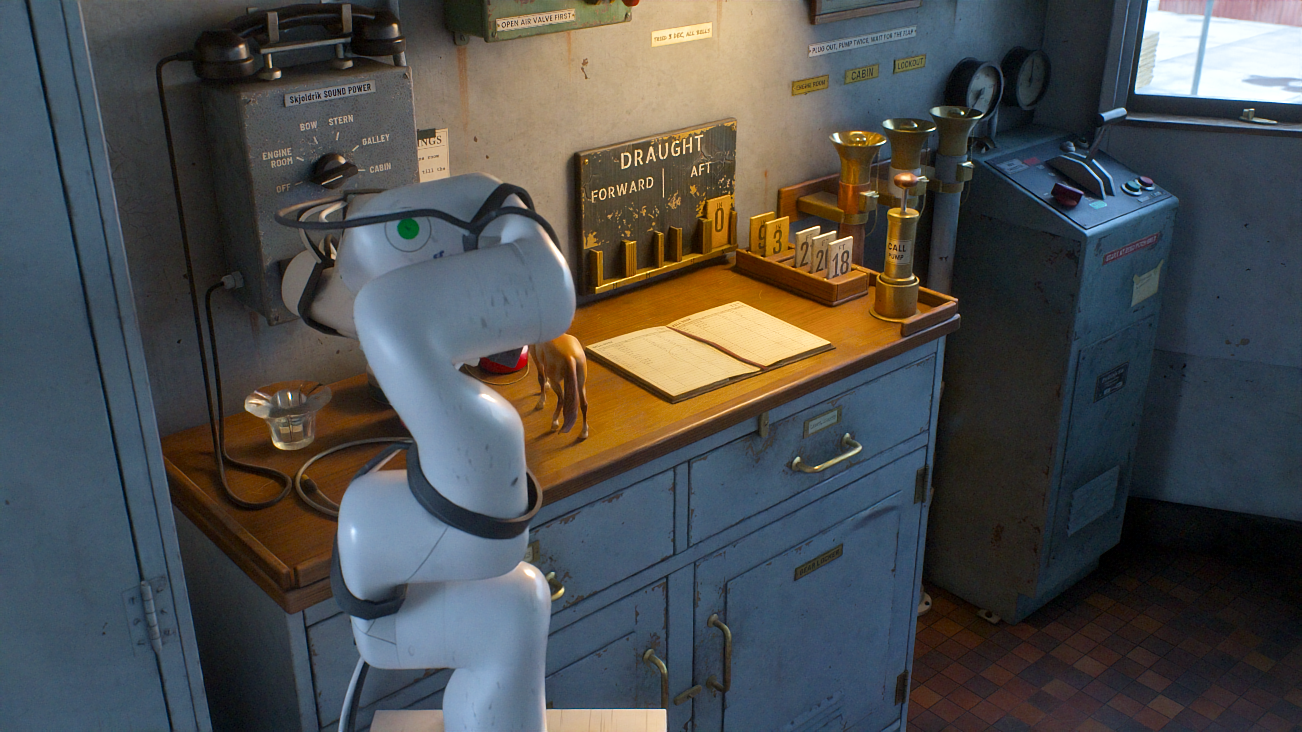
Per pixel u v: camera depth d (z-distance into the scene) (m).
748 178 2.236
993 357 2.601
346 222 1.051
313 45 1.546
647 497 1.679
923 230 2.634
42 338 1.017
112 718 1.165
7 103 0.946
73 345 1.035
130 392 1.080
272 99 1.482
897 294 1.971
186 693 1.209
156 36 1.491
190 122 1.549
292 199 1.538
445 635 1.099
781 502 1.884
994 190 2.488
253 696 1.518
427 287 0.969
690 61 2.060
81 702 1.139
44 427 1.040
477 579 1.071
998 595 2.767
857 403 1.931
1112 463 2.730
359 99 1.556
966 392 2.679
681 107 2.078
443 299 0.969
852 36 2.301
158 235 1.566
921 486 2.126
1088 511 2.720
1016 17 2.619
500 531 1.031
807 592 1.994
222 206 1.587
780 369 1.827
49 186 0.984
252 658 1.480
